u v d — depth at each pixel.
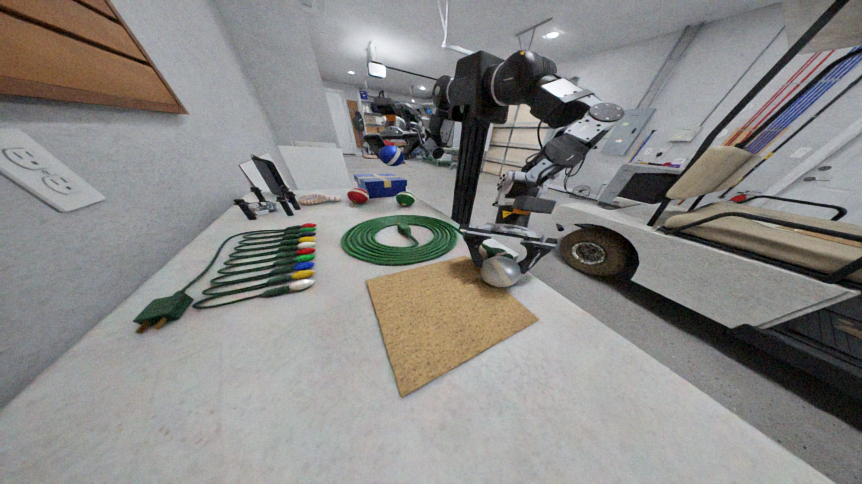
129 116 0.369
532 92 0.387
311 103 1.508
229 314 0.242
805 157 1.936
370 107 7.143
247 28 1.175
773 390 0.787
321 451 0.145
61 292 0.221
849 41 0.921
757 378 0.826
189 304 0.249
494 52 3.344
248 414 0.161
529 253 0.333
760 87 0.721
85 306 0.236
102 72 0.325
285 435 0.151
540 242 0.309
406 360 0.206
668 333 1.003
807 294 0.683
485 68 0.443
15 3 0.245
